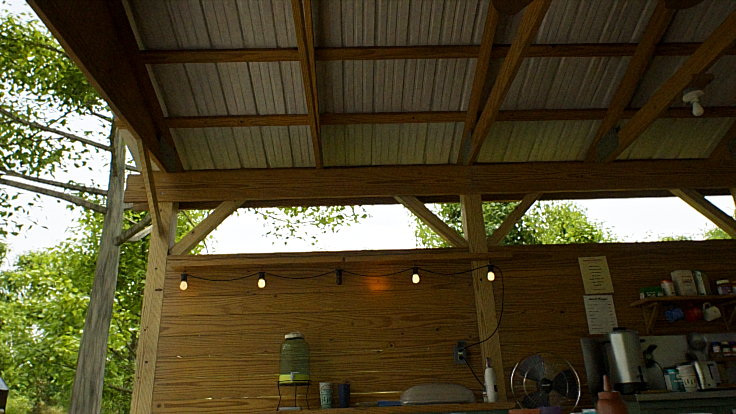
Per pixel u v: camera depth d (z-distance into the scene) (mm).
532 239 13689
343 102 4021
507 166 4119
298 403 3479
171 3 3334
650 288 3626
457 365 3590
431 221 4003
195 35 3517
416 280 3727
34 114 10679
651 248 3933
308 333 3649
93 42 2964
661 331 3703
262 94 3922
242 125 4098
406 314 3712
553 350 3640
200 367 3550
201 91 3877
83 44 2770
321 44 3616
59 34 2541
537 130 4339
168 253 3863
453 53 3666
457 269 3842
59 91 10445
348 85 3890
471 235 3941
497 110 3354
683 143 4532
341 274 3744
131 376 17610
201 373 3536
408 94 3978
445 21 3527
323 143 4336
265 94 3928
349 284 3784
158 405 3455
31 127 9351
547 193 4236
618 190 4092
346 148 4417
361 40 3600
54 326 15815
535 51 3679
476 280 3814
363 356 3600
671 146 4528
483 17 3501
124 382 17457
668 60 3832
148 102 3715
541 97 4051
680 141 4485
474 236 3939
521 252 3900
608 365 3591
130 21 3417
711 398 2981
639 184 4085
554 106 4132
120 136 8947
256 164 4494
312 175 4055
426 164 4572
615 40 3679
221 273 3794
